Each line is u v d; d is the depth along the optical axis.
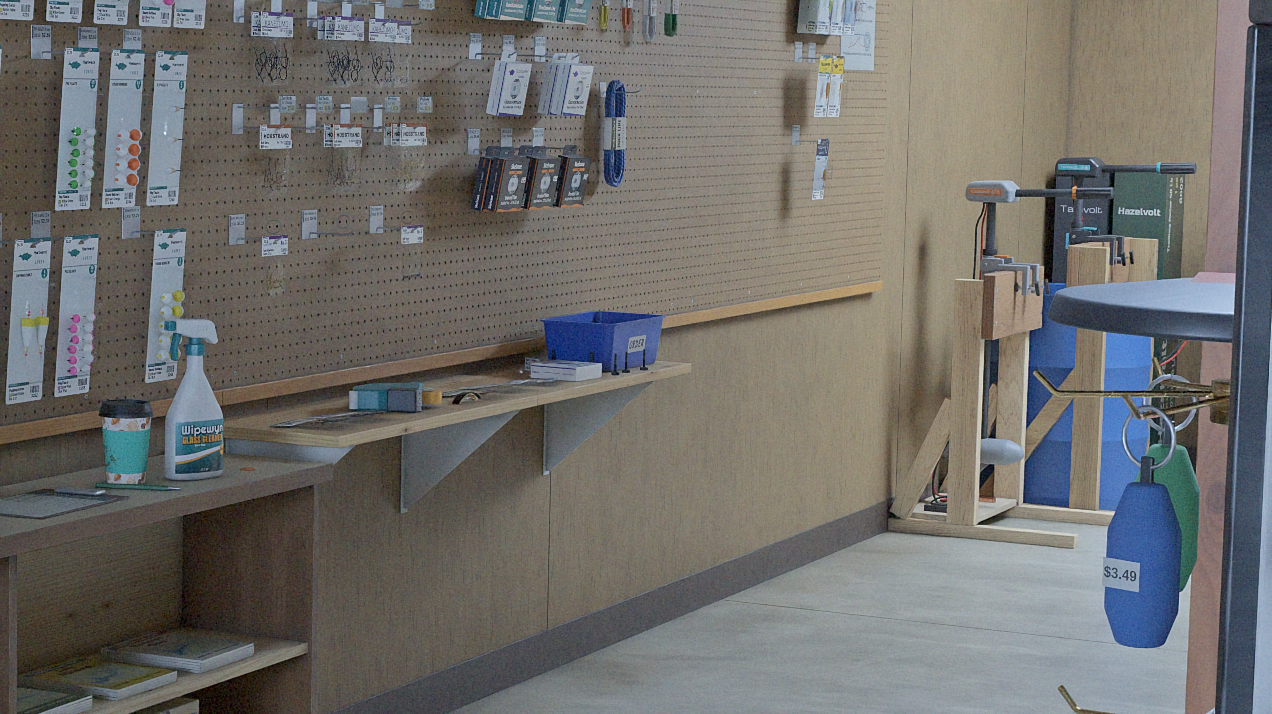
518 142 6.008
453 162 5.743
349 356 5.405
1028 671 6.496
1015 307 8.497
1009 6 9.309
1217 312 1.090
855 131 7.943
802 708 6.052
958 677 6.411
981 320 8.321
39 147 4.460
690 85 6.840
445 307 5.752
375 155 5.447
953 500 8.405
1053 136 9.895
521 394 5.543
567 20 5.989
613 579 6.671
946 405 8.392
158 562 4.834
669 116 6.736
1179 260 9.840
